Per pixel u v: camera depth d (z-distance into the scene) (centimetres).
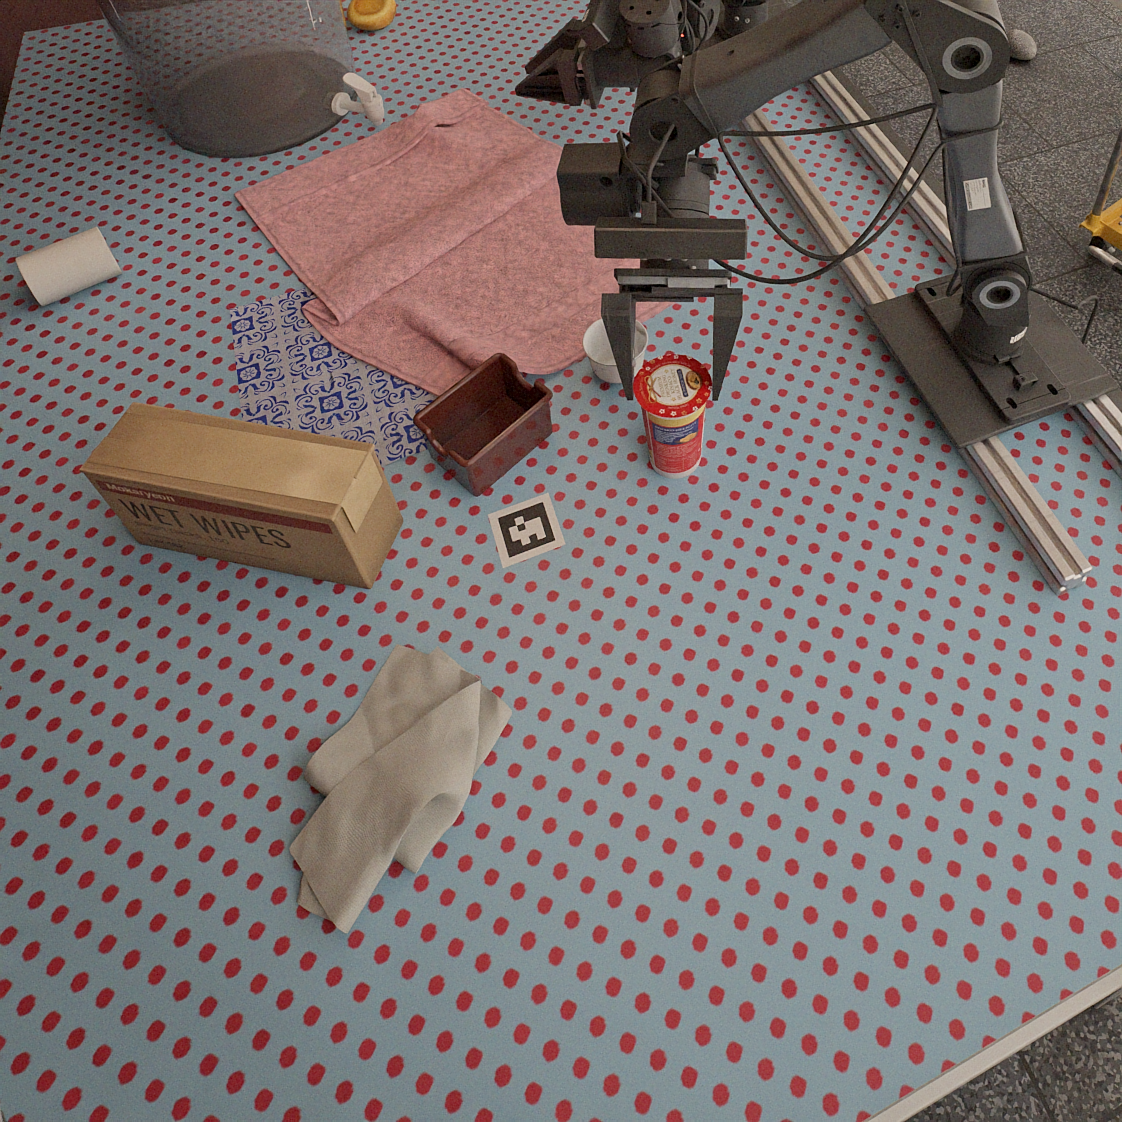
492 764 73.3
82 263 105.0
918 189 120.7
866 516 89.7
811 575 85.3
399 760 71.1
